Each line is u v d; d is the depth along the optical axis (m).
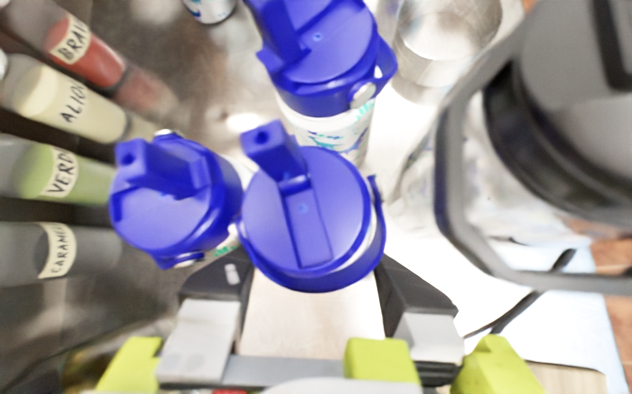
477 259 0.062
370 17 0.129
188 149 0.134
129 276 0.315
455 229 0.063
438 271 0.261
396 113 0.296
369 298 0.267
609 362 0.226
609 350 0.228
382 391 0.081
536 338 0.238
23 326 0.287
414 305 0.115
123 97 0.364
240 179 0.159
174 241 0.126
